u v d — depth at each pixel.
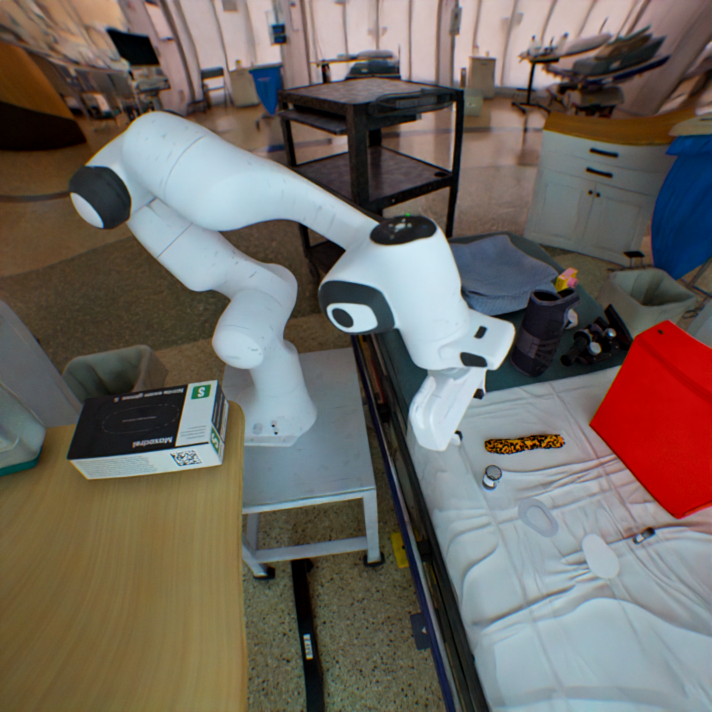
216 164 0.430
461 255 1.196
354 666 1.003
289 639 1.067
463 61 6.411
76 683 0.417
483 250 1.222
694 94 5.647
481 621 0.554
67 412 1.116
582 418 0.795
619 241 2.298
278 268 0.779
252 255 2.698
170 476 0.602
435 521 0.765
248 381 1.080
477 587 0.585
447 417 0.500
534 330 0.812
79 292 2.531
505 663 0.496
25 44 8.188
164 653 0.419
